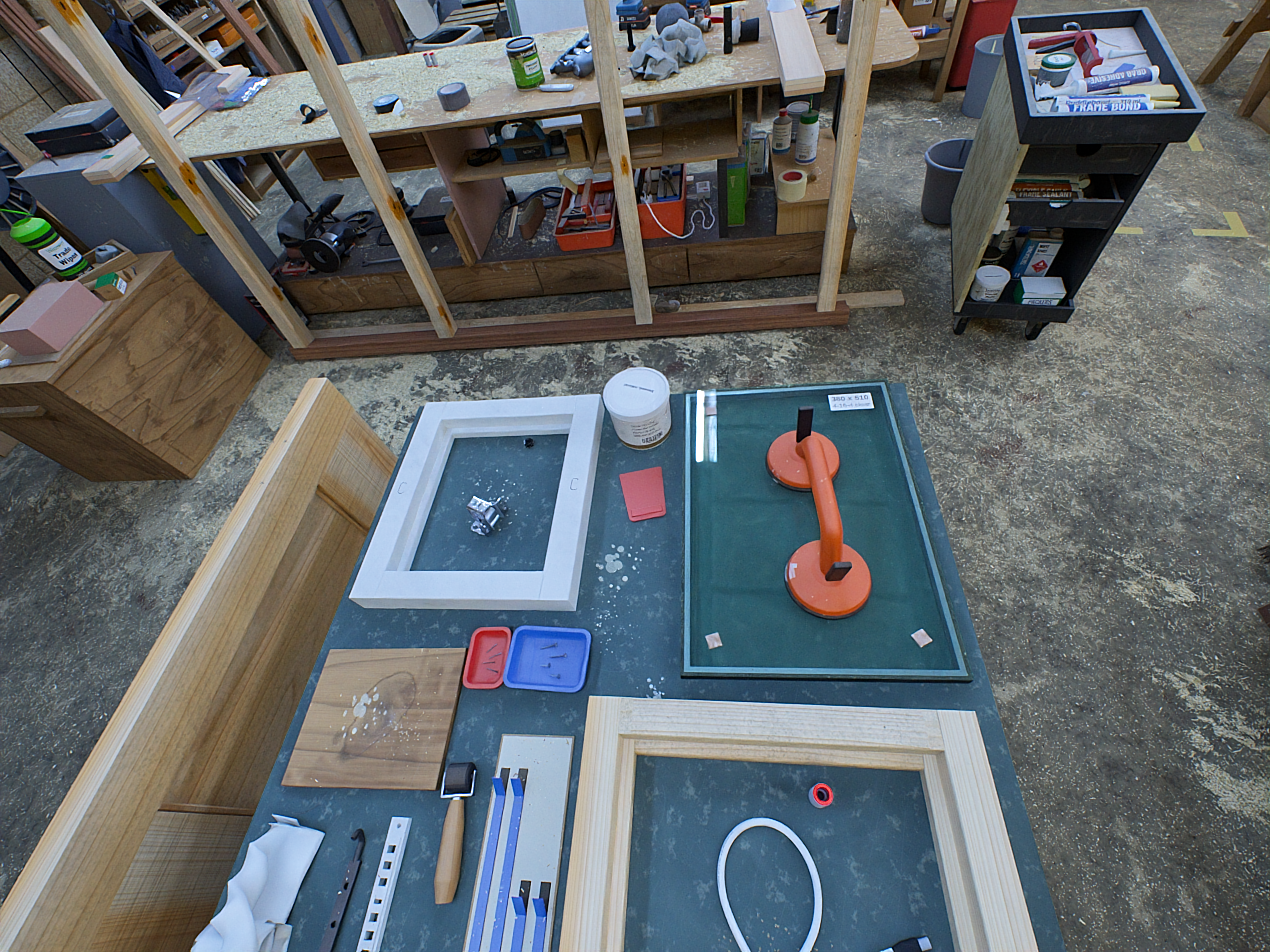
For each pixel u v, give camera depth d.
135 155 2.069
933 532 0.789
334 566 1.194
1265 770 1.245
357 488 1.251
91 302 1.992
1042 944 0.529
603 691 0.726
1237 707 1.322
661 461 0.934
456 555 0.884
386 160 2.217
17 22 2.687
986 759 0.574
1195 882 1.156
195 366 2.331
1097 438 1.800
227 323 2.487
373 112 2.053
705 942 0.565
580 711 0.716
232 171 3.595
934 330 2.187
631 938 0.576
